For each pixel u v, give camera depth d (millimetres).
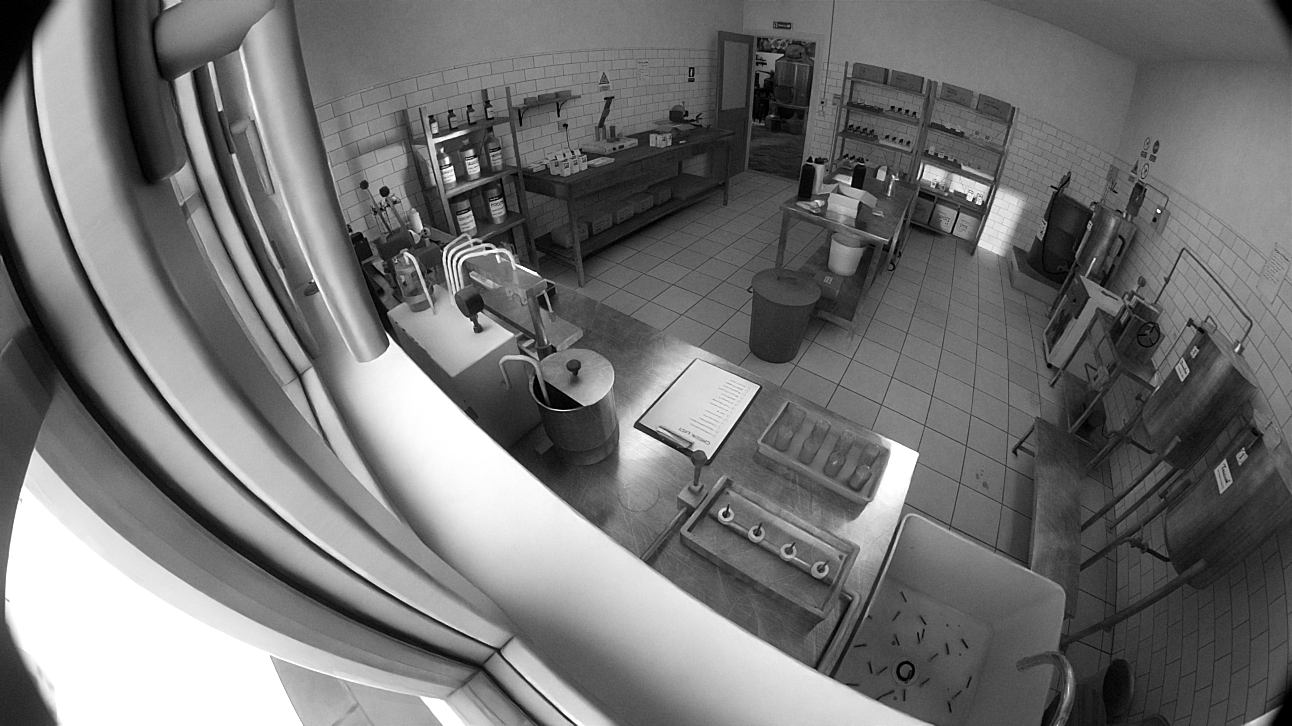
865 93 4026
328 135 1709
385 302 1516
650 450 982
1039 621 639
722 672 287
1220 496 448
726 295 3121
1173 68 976
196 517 56
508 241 3260
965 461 1903
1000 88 2947
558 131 3132
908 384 2376
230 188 323
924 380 2398
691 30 3714
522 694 199
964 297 3202
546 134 3052
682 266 3466
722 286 3220
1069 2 1371
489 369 828
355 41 1523
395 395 534
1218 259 856
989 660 730
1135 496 1304
